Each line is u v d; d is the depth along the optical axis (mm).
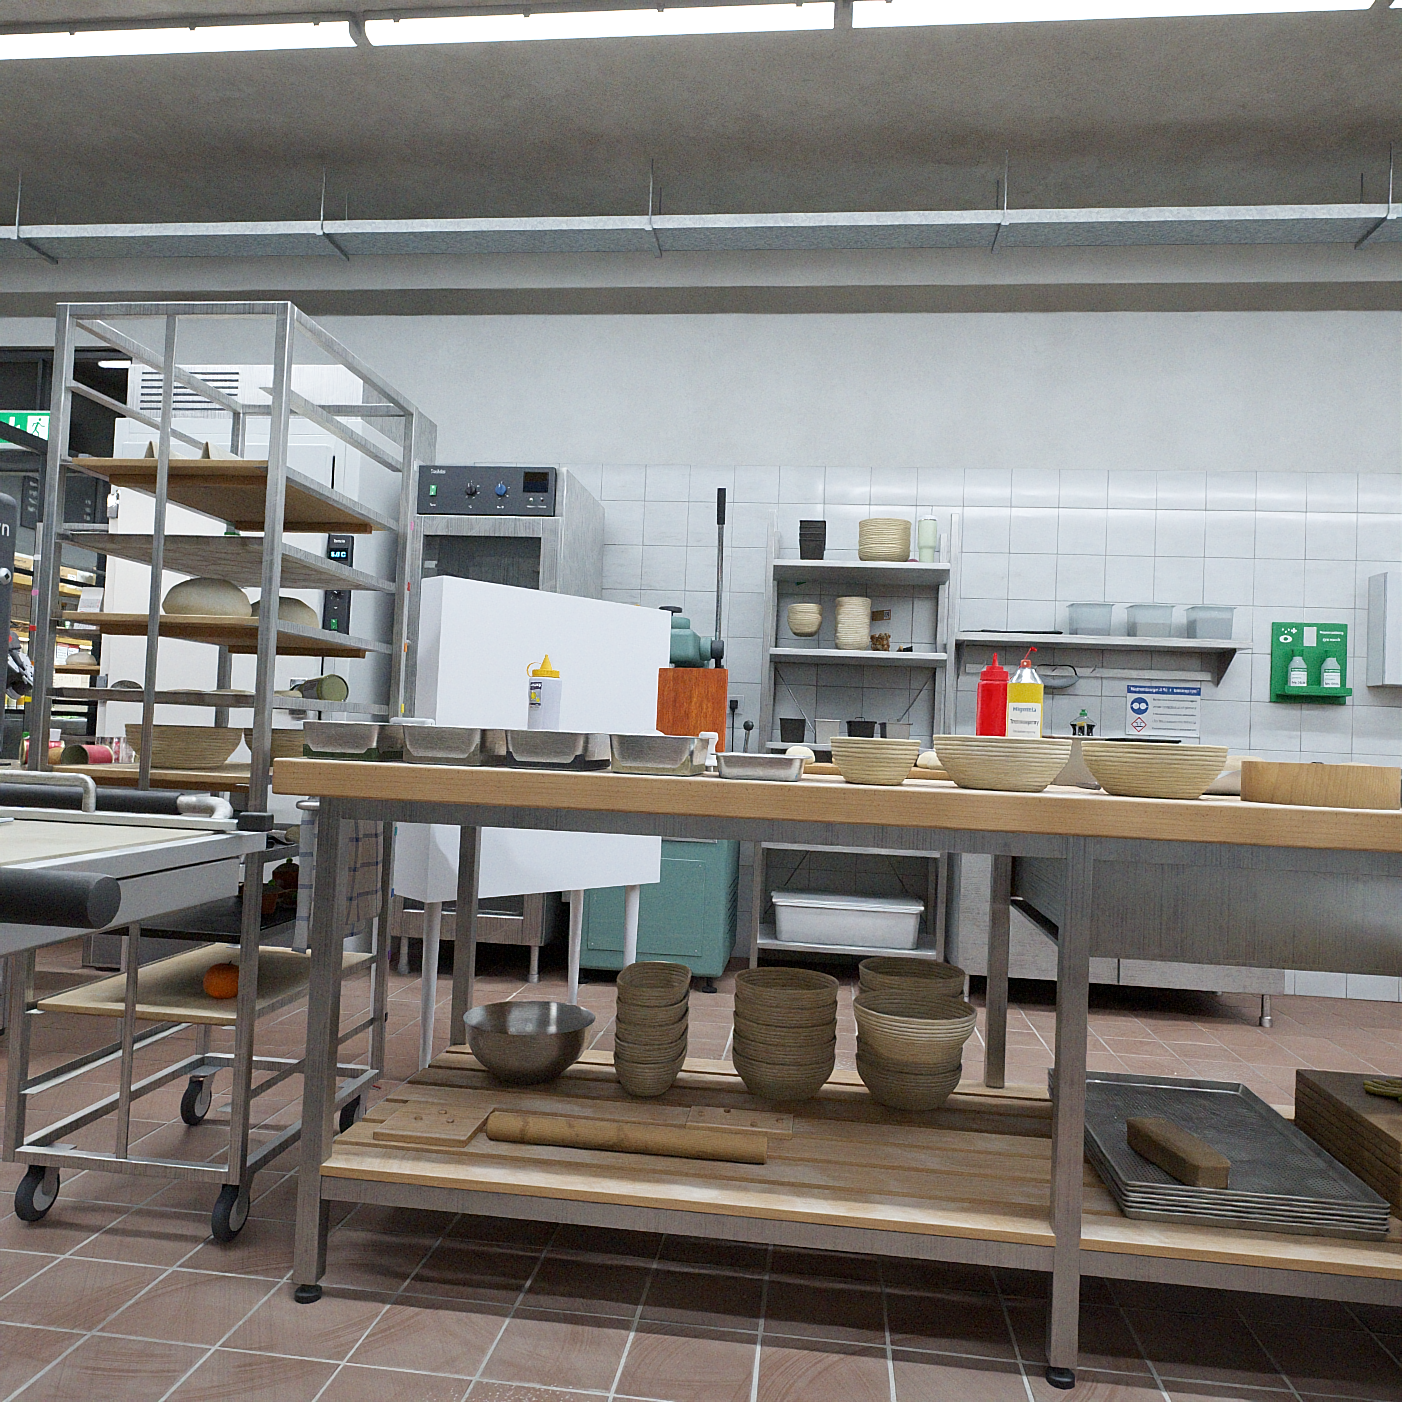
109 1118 2531
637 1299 1822
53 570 2016
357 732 1763
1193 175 4266
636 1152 1871
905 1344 1721
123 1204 2095
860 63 3655
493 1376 1588
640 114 4011
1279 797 1637
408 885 2760
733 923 4452
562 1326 1729
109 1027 3263
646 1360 1645
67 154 4478
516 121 4093
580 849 3039
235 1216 1955
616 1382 1588
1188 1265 1604
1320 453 4510
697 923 4021
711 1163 1845
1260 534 4526
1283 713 4487
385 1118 1989
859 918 4247
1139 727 4548
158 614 1985
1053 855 1651
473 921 2494
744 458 4801
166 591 3987
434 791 1719
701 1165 1834
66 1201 2094
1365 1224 1647
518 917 4005
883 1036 1837
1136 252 4632
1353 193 4348
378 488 4152
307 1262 1765
